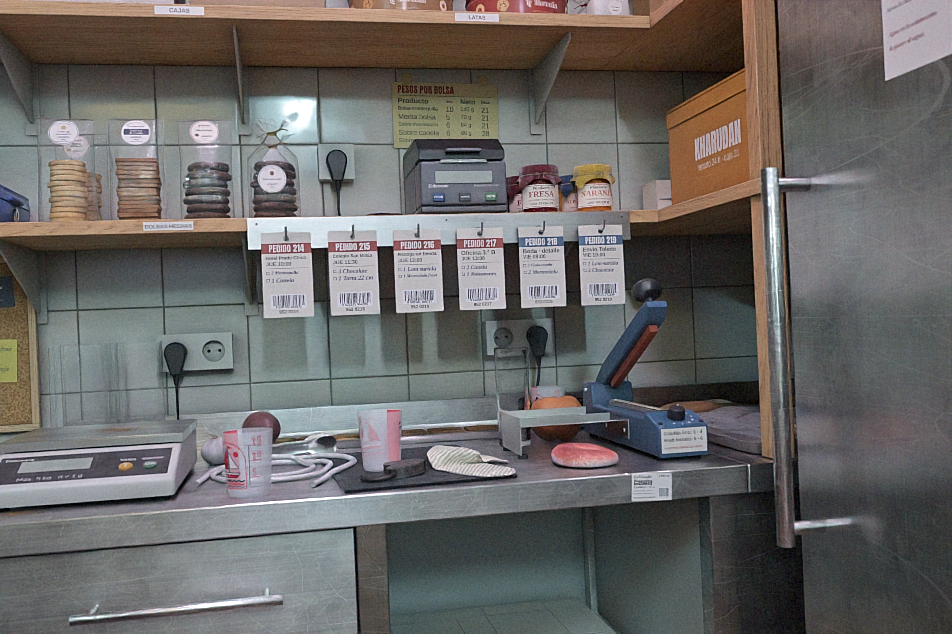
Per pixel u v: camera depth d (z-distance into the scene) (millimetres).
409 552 1762
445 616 1722
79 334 1676
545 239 1547
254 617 1137
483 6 1629
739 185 1321
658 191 1776
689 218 1567
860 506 1054
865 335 1032
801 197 1147
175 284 1709
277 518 1124
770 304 1116
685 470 1230
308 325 1756
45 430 1351
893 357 986
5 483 1127
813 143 1117
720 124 1523
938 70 901
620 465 1280
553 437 1547
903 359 970
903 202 960
